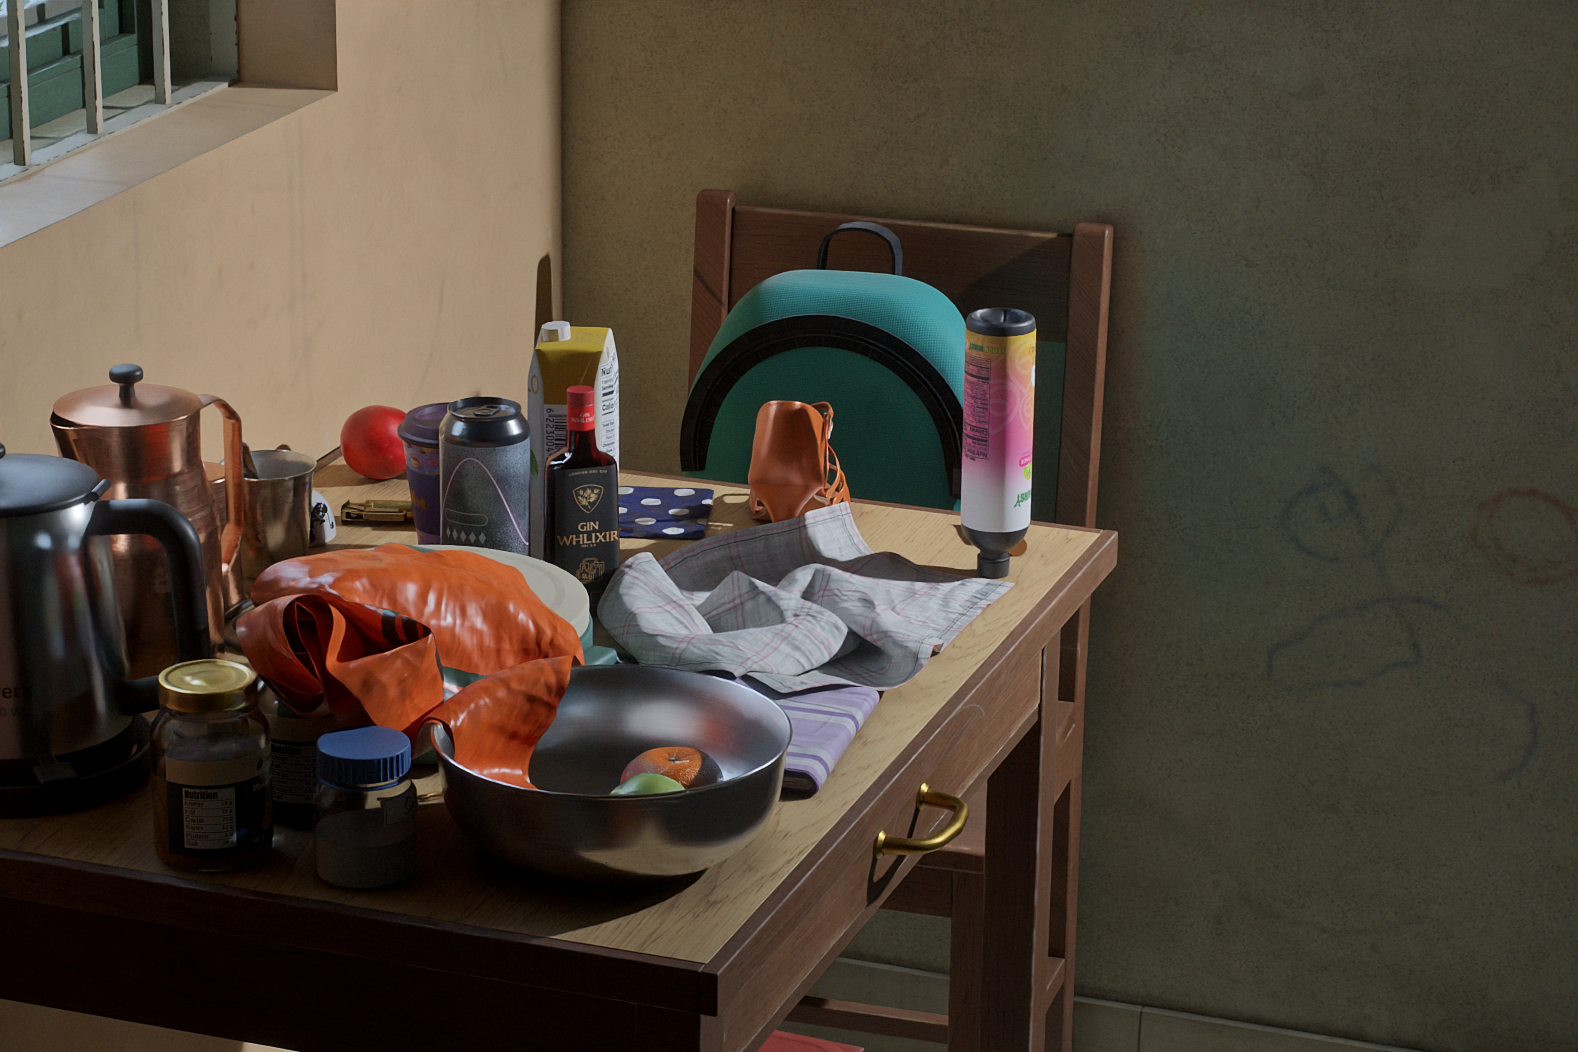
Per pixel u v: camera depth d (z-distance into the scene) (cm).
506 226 378.5
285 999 268.1
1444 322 365.0
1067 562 322.6
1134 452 378.8
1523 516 368.2
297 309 339.4
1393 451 370.4
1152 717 386.5
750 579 304.9
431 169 361.1
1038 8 368.6
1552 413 364.3
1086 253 370.3
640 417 394.8
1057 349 378.2
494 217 375.7
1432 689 376.2
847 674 297.8
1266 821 385.9
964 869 346.6
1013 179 374.5
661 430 394.4
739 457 361.8
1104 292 371.0
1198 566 380.2
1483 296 363.1
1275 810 385.2
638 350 392.6
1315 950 388.3
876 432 358.0
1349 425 371.0
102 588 272.4
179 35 344.7
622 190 388.0
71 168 314.8
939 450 356.9
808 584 307.7
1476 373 365.5
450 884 262.0
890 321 355.8
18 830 269.1
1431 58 358.0
